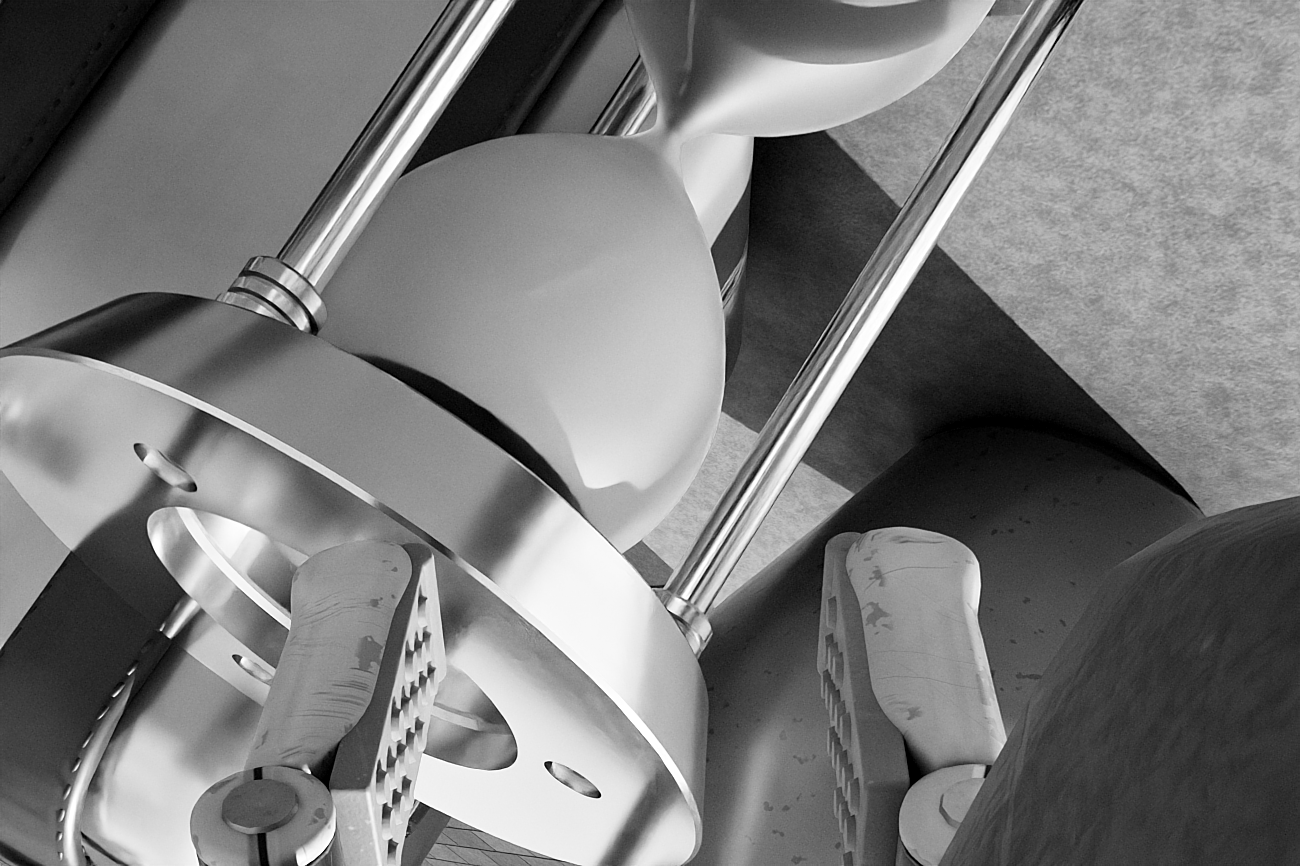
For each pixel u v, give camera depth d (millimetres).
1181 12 302
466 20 213
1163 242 347
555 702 201
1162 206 340
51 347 193
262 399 182
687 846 222
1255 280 344
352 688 155
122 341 190
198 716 305
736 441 496
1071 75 325
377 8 345
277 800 144
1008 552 388
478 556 180
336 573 167
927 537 164
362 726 152
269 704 157
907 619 155
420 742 167
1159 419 392
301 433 180
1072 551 390
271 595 251
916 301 401
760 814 378
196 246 334
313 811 144
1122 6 307
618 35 336
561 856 261
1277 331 352
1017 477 403
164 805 305
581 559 190
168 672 308
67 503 240
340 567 168
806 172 383
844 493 489
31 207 341
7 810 311
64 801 304
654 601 199
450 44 213
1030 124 339
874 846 146
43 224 340
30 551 319
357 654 158
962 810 136
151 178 340
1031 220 360
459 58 213
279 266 204
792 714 377
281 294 204
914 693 147
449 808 273
